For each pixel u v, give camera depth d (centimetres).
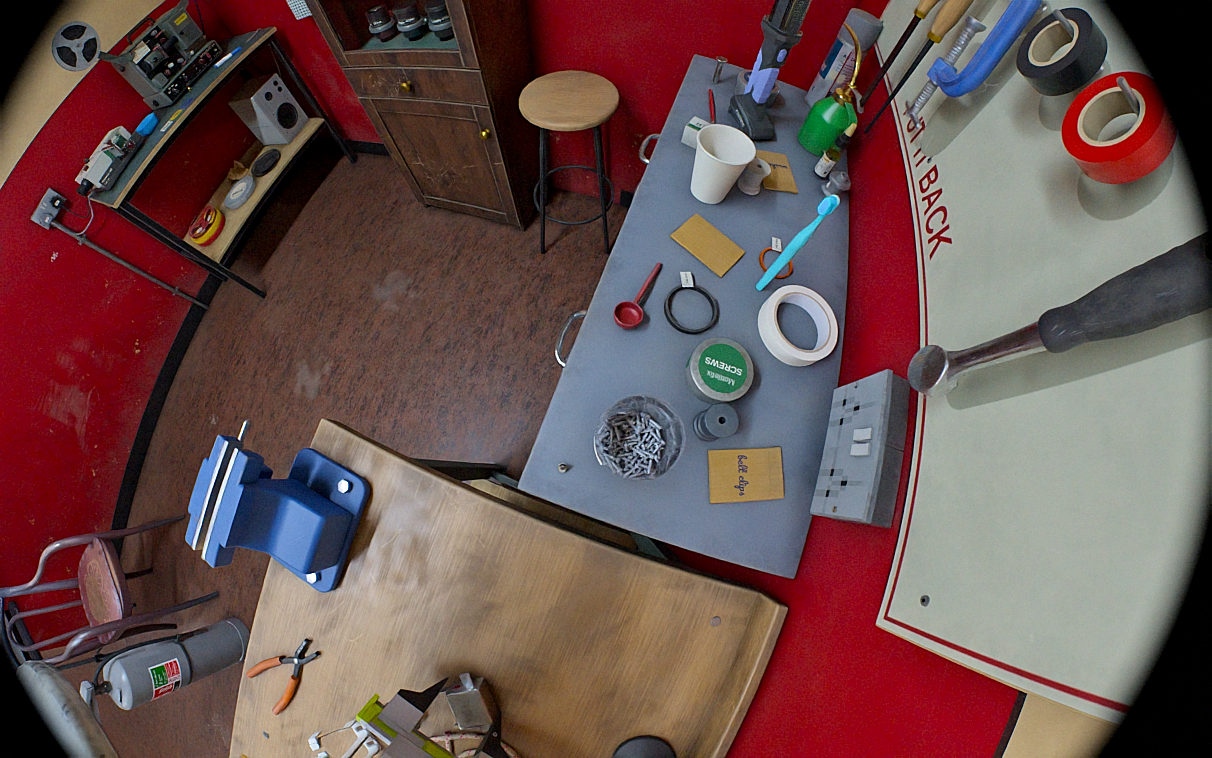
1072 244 11.2
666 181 48.8
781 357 40.5
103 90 58.0
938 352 18.0
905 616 16.9
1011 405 14.6
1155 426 5.7
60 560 74.2
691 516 36.6
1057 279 12.3
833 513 28.9
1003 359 13.5
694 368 37.8
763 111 48.3
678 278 44.3
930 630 14.5
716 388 37.1
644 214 47.1
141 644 60.5
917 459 21.6
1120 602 5.1
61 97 43.4
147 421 125.6
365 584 38.1
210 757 83.2
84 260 78.0
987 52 14.3
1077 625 6.6
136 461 120.8
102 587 68.7
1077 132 8.0
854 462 28.6
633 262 44.9
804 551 35.2
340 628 36.3
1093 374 9.5
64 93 43.8
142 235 101.5
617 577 38.6
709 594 37.7
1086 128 7.6
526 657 36.0
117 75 60.2
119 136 64.6
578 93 91.5
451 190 138.2
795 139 52.2
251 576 113.4
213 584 111.0
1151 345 6.3
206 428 131.0
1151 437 5.8
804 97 56.1
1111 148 6.3
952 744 10.2
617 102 90.0
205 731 87.8
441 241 154.0
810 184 49.2
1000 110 16.4
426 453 128.7
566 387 40.6
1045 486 11.0
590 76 93.8
